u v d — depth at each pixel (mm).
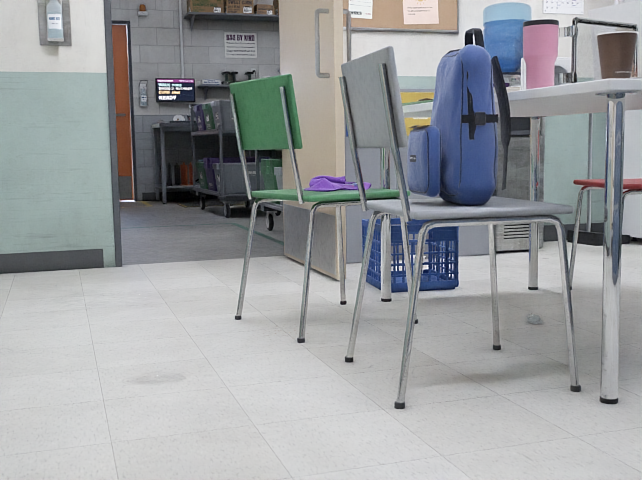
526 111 2818
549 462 1552
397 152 1865
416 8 4610
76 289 3586
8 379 2183
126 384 2117
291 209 4327
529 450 1614
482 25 4763
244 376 2172
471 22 4740
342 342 2531
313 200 2531
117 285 3674
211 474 1522
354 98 2130
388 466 1546
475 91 1944
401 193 1880
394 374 2167
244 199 7125
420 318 2863
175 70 9685
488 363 2260
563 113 3071
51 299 3354
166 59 9640
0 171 4040
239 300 2889
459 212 1883
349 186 2834
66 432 1764
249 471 1533
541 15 4875
